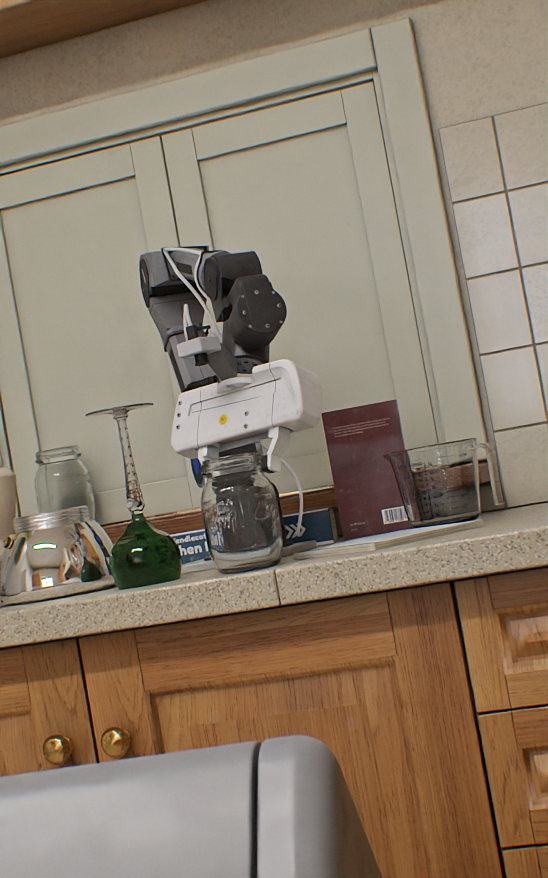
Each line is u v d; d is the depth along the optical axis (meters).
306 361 2.277
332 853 0.844
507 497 2.171
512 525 1.680
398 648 1.635
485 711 1.628
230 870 0.839
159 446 2.350
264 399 1.720
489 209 2.172
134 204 2.356
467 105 2.187
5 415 2.420
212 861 0.845
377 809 1.646
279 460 1.711
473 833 1.614
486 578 1.606
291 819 0.849
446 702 1.621
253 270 1.791
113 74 2.352
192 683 1.708
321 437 2.272
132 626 1.688
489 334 2.175
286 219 2.283
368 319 2.247
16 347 2.412
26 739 1.778
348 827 0.887
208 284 1.812
